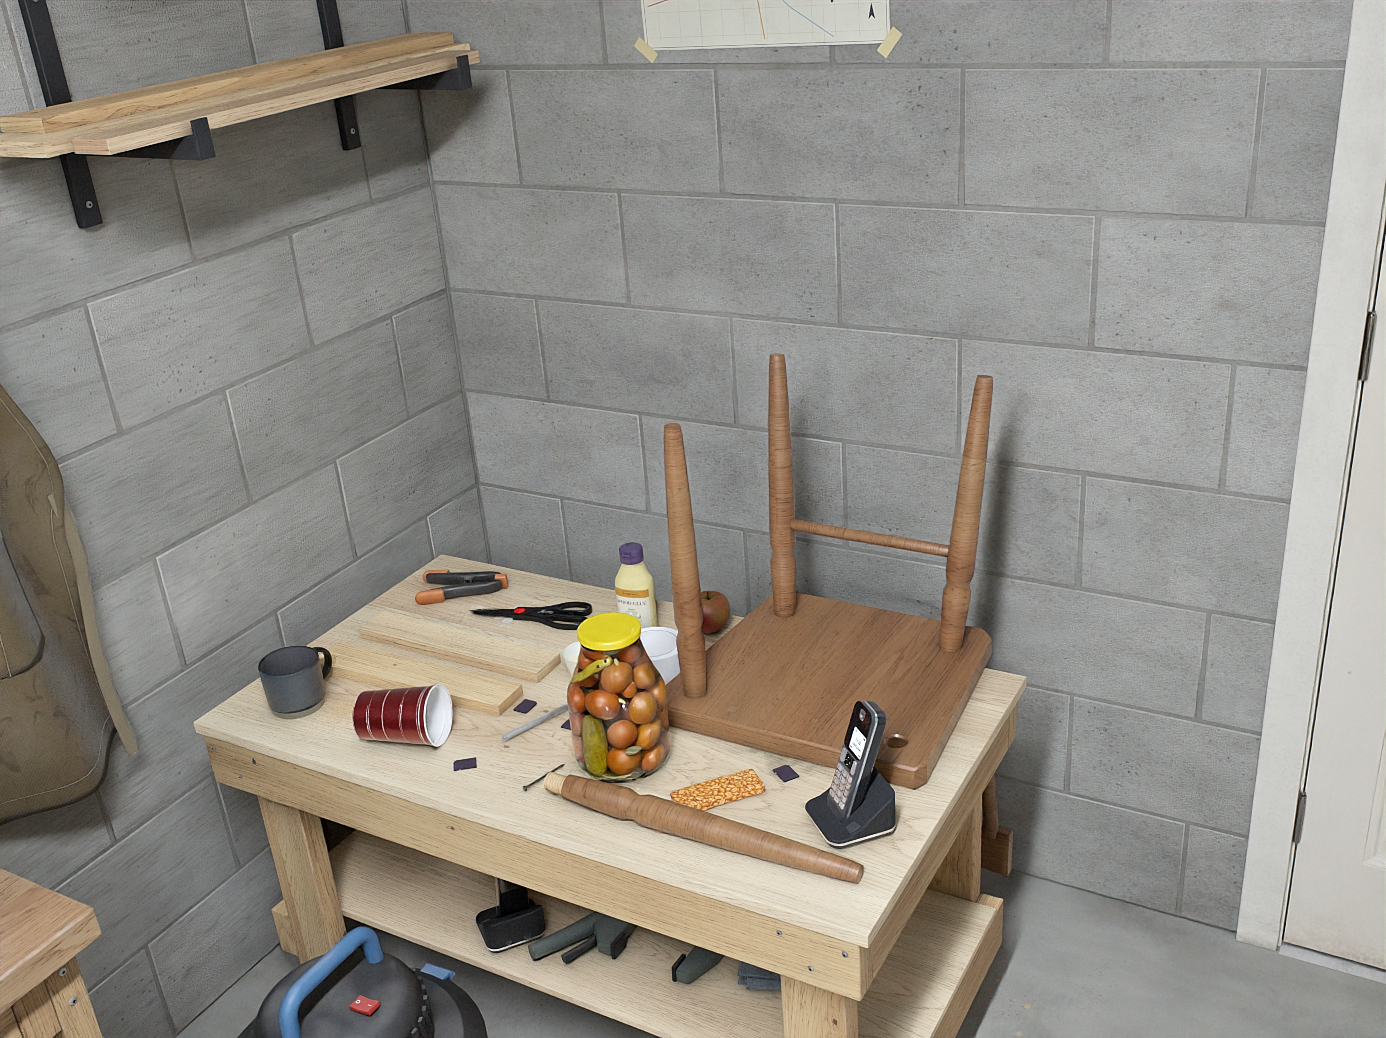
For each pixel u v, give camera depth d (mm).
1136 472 2105
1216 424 2014
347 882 2312
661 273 2382
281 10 2181
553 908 2216
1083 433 2121
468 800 1860
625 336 2475
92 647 1989
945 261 2117
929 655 2040
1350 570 2004
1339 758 2132
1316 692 2105
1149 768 2307
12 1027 1377
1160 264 1959
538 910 2128
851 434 2327
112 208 1969
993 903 2167
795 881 1664
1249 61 1798
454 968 2423
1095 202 1967
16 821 1988
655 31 2196
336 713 2082
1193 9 1804
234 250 2176
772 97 2146
